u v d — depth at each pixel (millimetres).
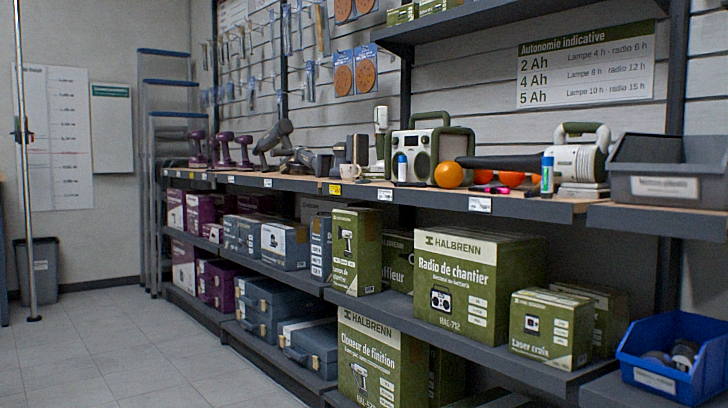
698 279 1299
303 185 1962
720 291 1260
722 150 1176
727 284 1247
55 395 2179
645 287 1406
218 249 2734
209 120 3926
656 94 1320
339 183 1767
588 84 1461
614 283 1476
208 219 3061
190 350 2701
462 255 1386
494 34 1717
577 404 1590
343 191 1751
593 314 1212
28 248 3107
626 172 1019
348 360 1872
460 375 1790
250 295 2575
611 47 1402
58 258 3745
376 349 1728
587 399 1081
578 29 1479
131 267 4043
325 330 2267
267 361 2381
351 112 2389
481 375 1896
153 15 3979
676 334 1215
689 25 1248
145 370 2445
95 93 3738
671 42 1257
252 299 2558
